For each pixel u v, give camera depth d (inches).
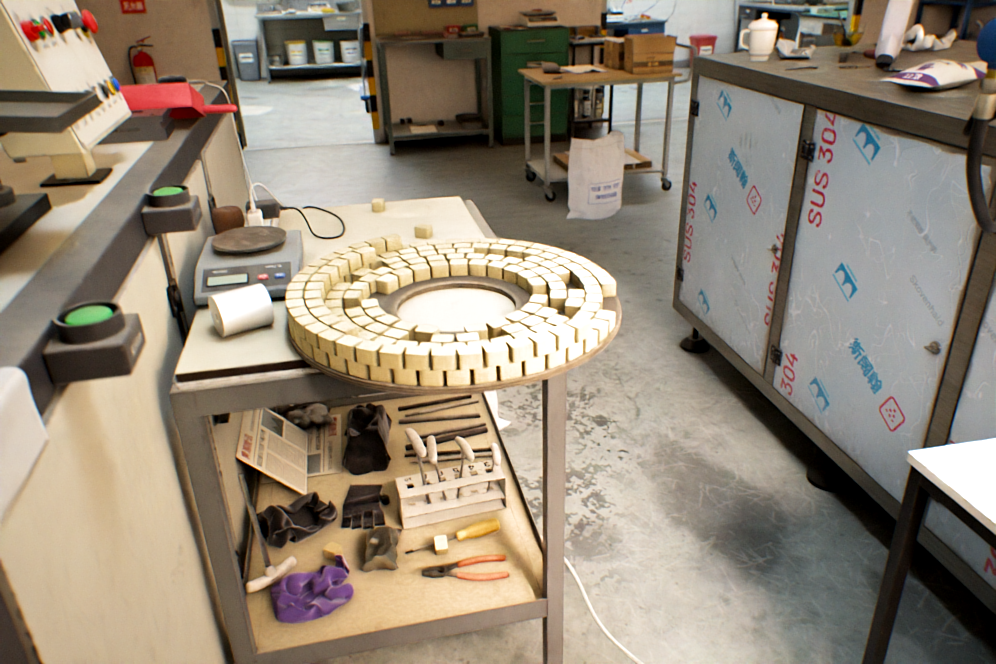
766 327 93.46
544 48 241.24
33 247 39.45
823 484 88.20
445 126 252.99
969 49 98.66
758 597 73.95
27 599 25.98
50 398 30.20
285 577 59.15
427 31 247.01
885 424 74.28
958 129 61.73
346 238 64.50
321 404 80.18
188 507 48.57
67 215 44.38
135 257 44.24
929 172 65.14
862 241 74.39
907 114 66.88
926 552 78.99
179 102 64.87
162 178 53.29
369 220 68.81
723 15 400.14
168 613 41.77
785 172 85.74
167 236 51.58
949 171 63.05
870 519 83.61
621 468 92.79
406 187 210.17
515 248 57.12
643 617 72.03
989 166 59.24
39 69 43.07
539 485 90.22
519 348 40.66
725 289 102.56
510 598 58.34
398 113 259.51
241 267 53.60
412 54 252.43
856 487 88.55
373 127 259.51
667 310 133.40
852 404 78.86
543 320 45.69
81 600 30.39
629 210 185.93
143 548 38.72
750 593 74.42
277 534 62.93
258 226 58.95
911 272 68.48
